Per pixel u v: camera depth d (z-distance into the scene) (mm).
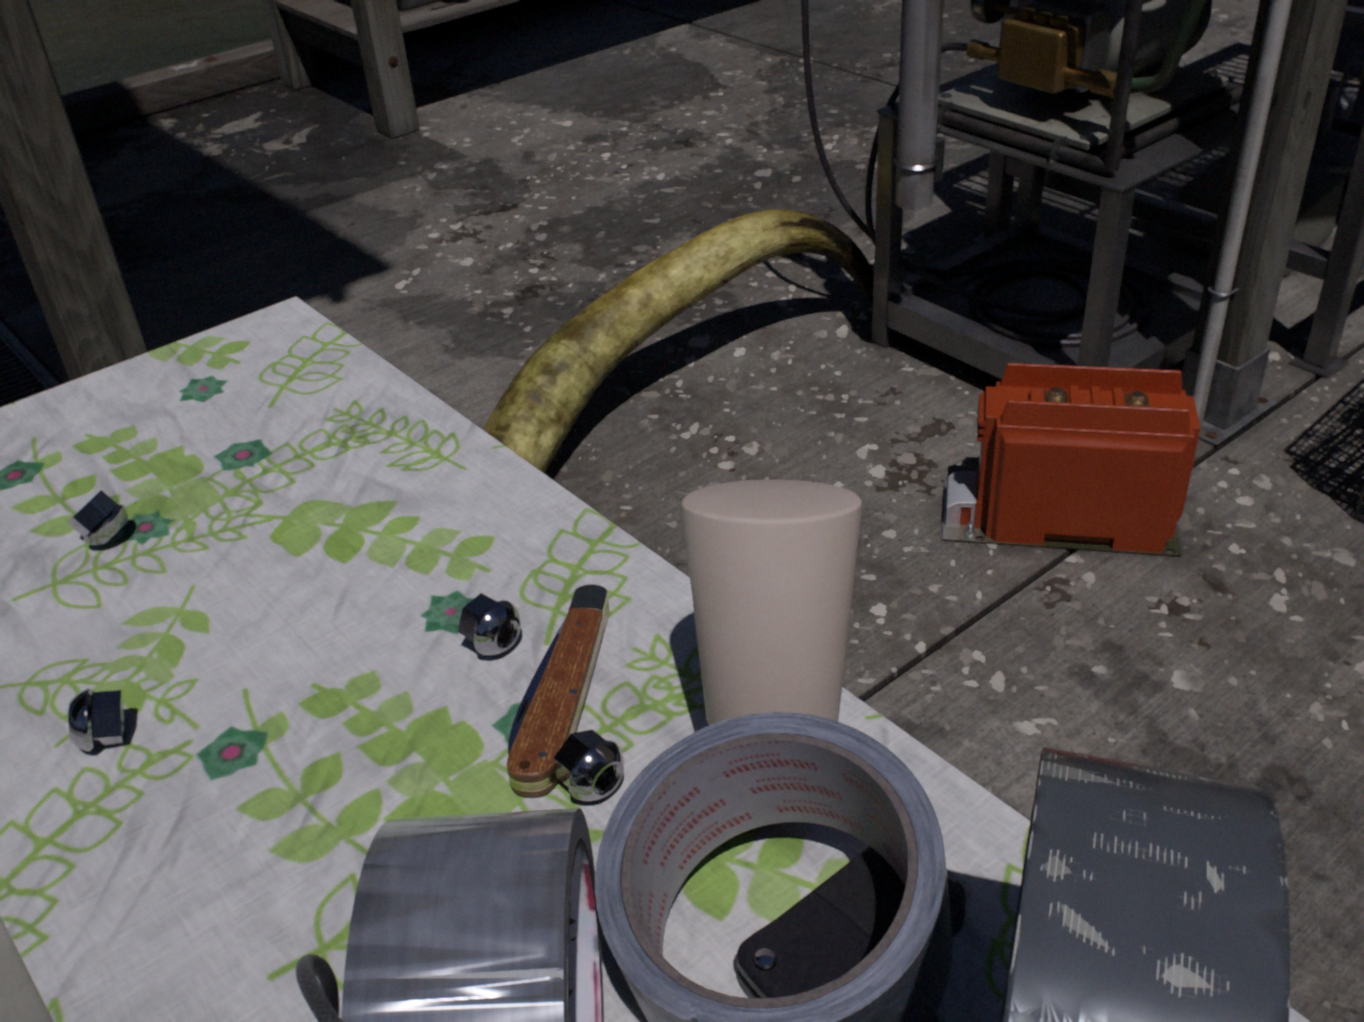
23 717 539
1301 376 2277
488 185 3143
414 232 2952
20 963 446
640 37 3990
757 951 412
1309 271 2225
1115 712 1673
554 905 326
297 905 457
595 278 2722
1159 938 260
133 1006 429
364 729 523
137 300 2757
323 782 502
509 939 321
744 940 419
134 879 470
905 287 2405
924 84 2007
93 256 1591
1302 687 1690
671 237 2859
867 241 2790
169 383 751
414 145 3378
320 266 2839
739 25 4031
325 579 601
